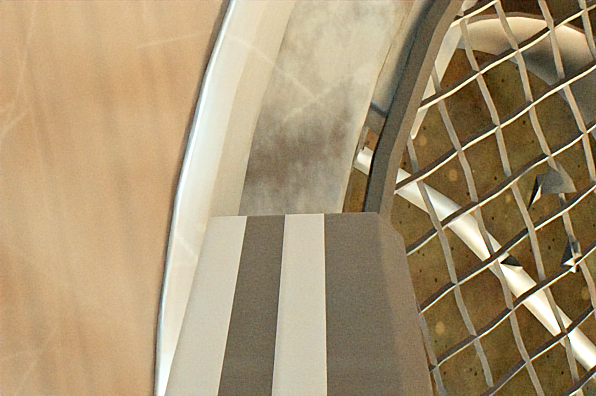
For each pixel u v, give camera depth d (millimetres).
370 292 93
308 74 271
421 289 444
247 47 264
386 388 78
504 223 466
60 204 243
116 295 248
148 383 251
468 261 456
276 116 267
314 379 80
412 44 296
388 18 283
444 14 295
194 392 79
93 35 248
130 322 250
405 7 286
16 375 237
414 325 91
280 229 108
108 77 249
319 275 97
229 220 111
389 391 78
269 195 264
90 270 246
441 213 390
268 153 264
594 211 491
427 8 300
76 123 245
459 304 297
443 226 294
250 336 87
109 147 249
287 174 267
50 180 242
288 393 78
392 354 83
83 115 246
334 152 273
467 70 459
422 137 447
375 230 106
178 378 82
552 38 315
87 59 247
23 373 238
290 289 95
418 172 291
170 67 257
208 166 258
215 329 89
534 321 472
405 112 288
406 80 291
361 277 96
